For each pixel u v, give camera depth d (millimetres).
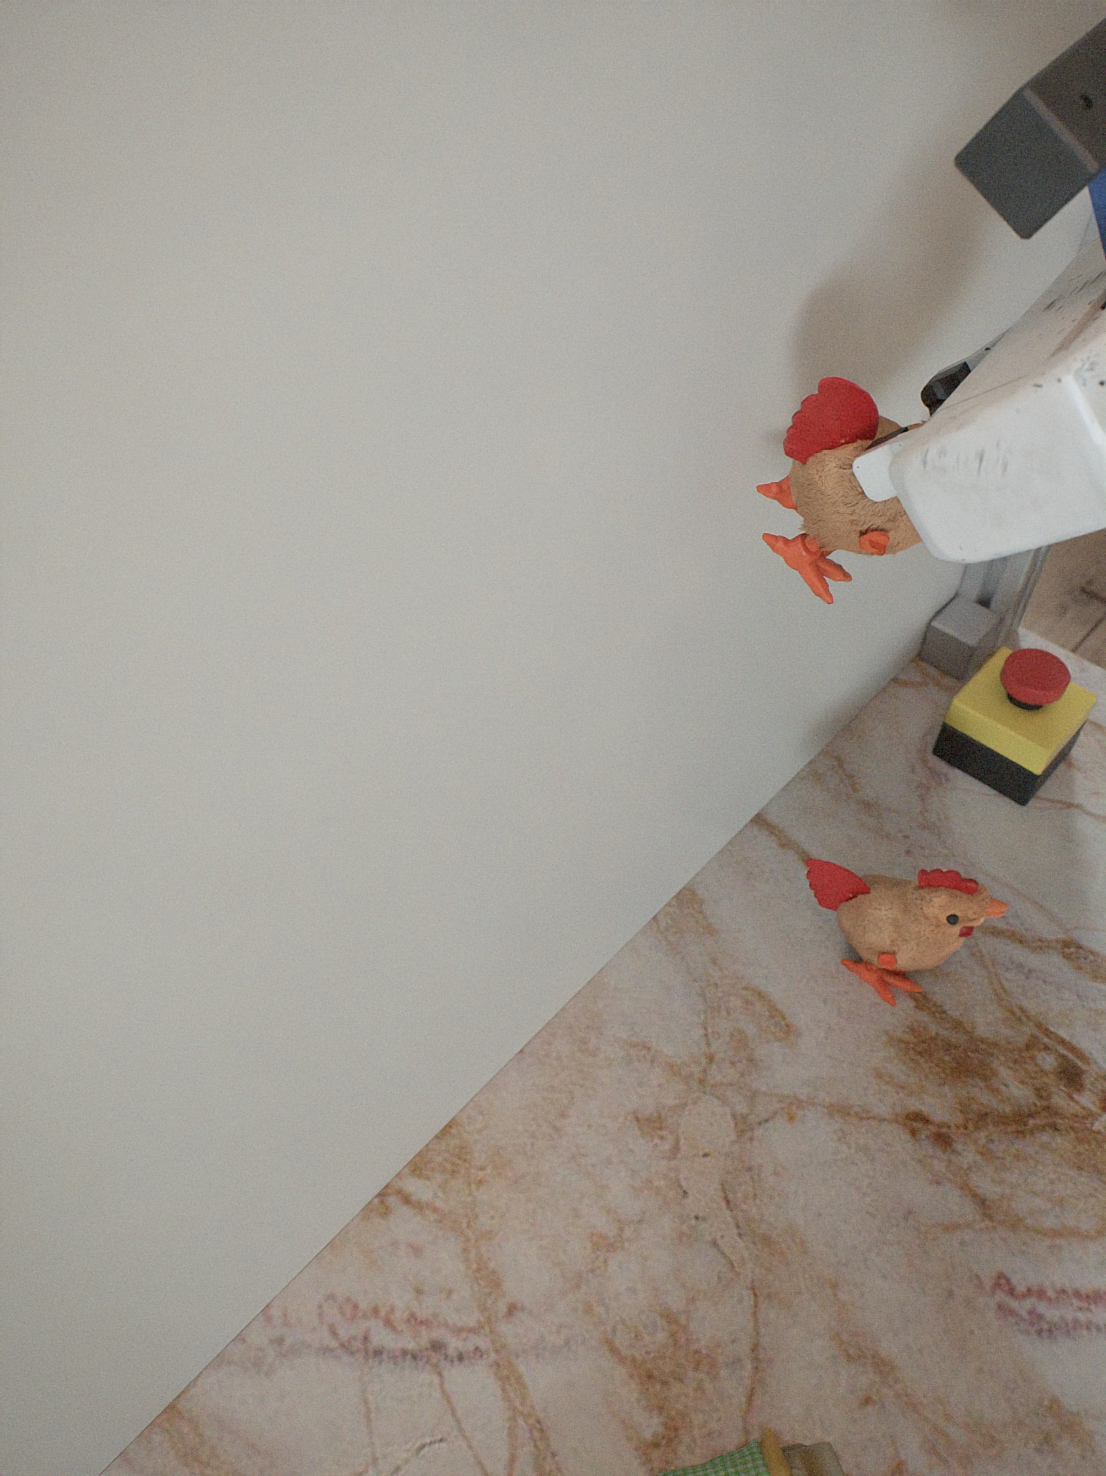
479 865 543
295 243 295
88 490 286
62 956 364
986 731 812
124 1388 543
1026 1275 634
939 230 566
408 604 403
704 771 701
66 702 314
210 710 357
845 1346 610
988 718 807
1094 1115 691
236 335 296
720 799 748
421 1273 628
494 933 594
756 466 548
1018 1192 662
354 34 278
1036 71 557
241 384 304
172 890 387
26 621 292
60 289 256
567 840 603
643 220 393
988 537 365
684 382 464
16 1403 479
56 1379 493
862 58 442
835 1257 637
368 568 378
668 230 406
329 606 373
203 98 259
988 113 542
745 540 580
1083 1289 631
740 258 449
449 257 336
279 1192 560
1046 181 338
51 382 265
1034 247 668
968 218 583
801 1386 599
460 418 375
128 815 354
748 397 509
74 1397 512
